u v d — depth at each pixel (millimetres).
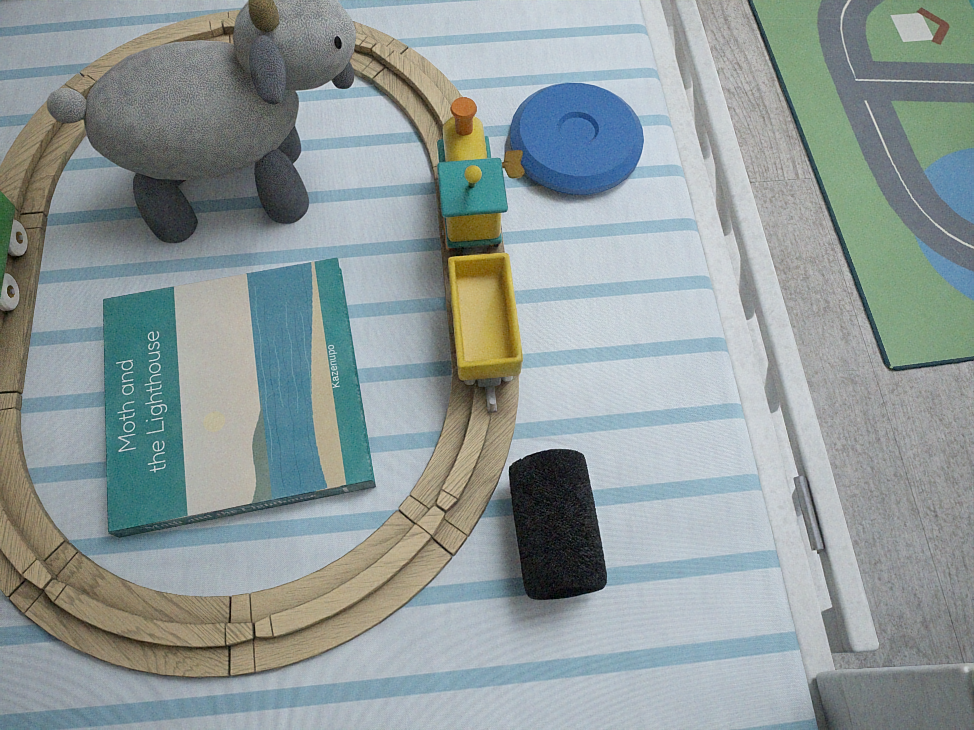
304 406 498
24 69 628
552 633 461
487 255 494
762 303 579
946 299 1000
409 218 575
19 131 602
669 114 651
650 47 650
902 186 1070
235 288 531
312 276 535
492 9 660
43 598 457
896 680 380
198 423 492
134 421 492
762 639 461
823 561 525
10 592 458
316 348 514
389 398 519
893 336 978
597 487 497
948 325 986
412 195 583
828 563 507
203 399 498
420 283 553
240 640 442
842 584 497
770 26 1185
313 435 490
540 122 585
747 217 606
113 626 443
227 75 468
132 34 644
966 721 327
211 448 486
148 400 498
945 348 973
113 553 476
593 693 448
